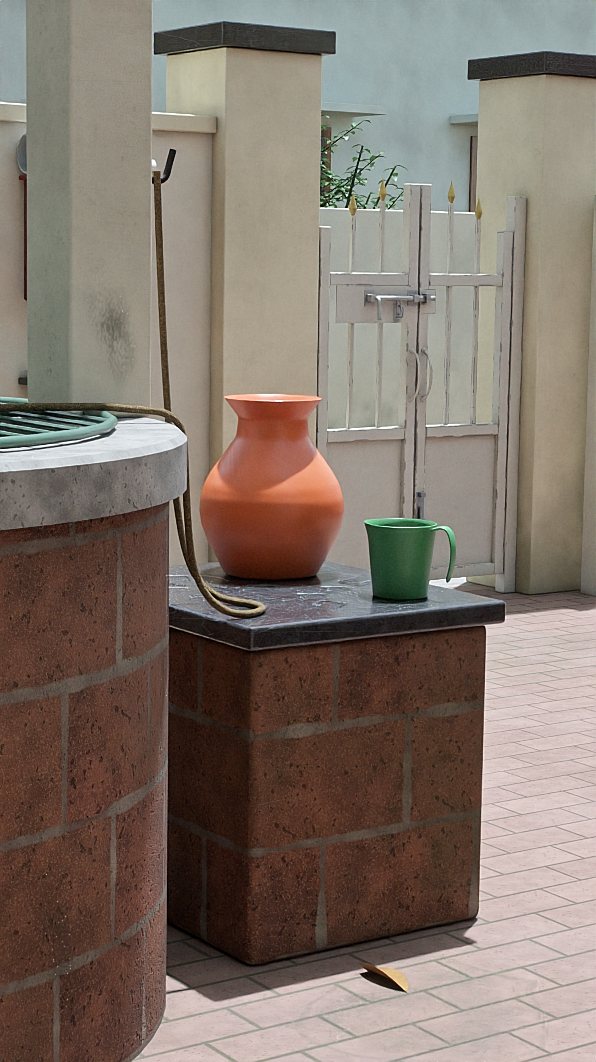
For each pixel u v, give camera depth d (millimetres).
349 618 3257
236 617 3217
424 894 3438
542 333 6857
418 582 3427
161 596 2914
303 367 6323
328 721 3279
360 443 6597
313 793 3280
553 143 6784
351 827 3332
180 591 3481
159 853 2963
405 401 6661
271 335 6242
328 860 3313
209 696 3298
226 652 3246
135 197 3199
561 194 6830
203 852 3345
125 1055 2852
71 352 3169
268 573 3599
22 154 5754
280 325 6256
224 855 3291
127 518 2749
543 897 3646
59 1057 2705
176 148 6061
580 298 6934
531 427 6901
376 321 6552
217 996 3132
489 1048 2942
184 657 3356
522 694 5362
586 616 6569
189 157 6090
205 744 3318
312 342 6331
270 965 3272
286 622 3197
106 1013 2791
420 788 3405
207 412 6232
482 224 7047
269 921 3260
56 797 2652
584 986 3201
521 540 6981
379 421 6624
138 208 3204
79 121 3128
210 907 3337
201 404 6217
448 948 3367
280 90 6155
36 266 3238
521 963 3301
